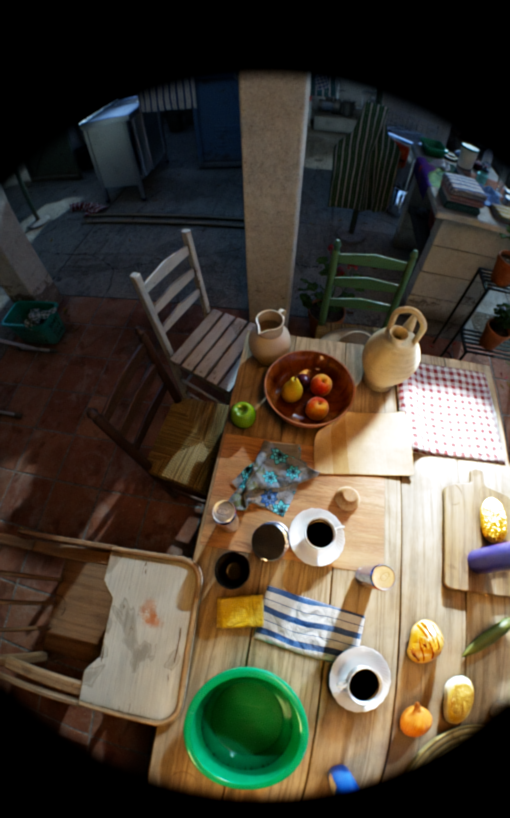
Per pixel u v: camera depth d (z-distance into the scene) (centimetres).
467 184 145.5
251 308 188.9
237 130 296.2
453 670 70.3
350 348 114.2
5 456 175.6
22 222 293.1
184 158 344.7
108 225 279.2
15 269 183.0
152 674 69.5
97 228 277.6
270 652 73.3
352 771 60.6
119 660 70.5
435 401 104.0
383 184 221.4
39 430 183.3
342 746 63.6
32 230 283.4
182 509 163.4
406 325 90.6
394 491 91.0
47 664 129.6
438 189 162.0
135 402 108.6
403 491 91.0
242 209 287.0
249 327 158.5
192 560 81.3
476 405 103.5
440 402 103.8
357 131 191.5
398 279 242.9
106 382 198.4
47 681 68.1
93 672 69.0
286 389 97.7
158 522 160.4
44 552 82.5
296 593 79.3
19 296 204.3
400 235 251.5
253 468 90.4
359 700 63.7
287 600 78.3
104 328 219.0
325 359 102.5
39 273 204.3
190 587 78.5
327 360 102.4
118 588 78.0
